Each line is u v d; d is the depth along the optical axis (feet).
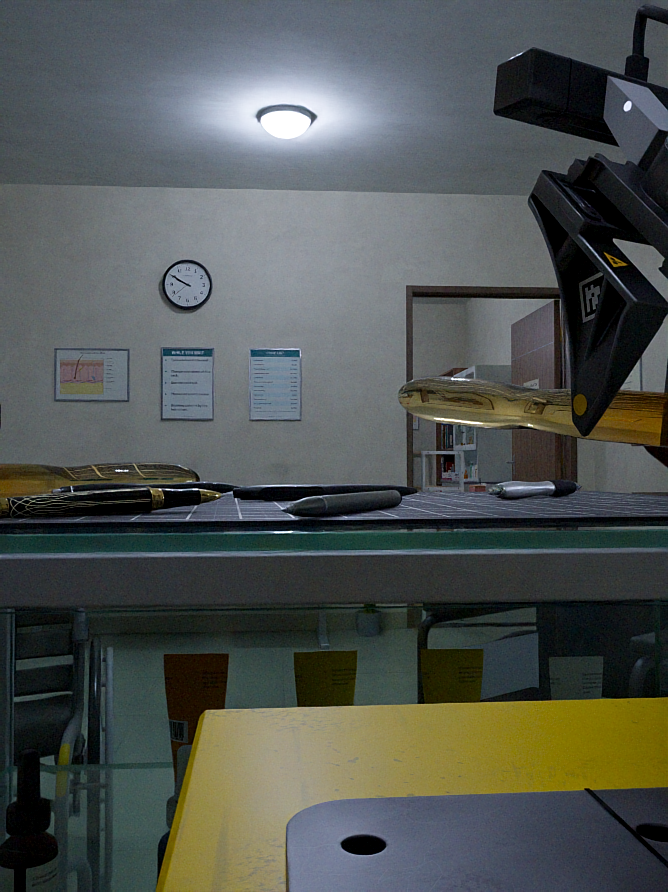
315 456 16.900
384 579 1.145
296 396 16.881
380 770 0.535
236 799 0.489
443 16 10.390
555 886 0.323
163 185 16.694
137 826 7.721
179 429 16.710
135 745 9.935
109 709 6.084
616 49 11.227
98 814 5.780
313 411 16.920
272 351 16.868
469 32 10.778
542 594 1.161
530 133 14.086
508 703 0.683
